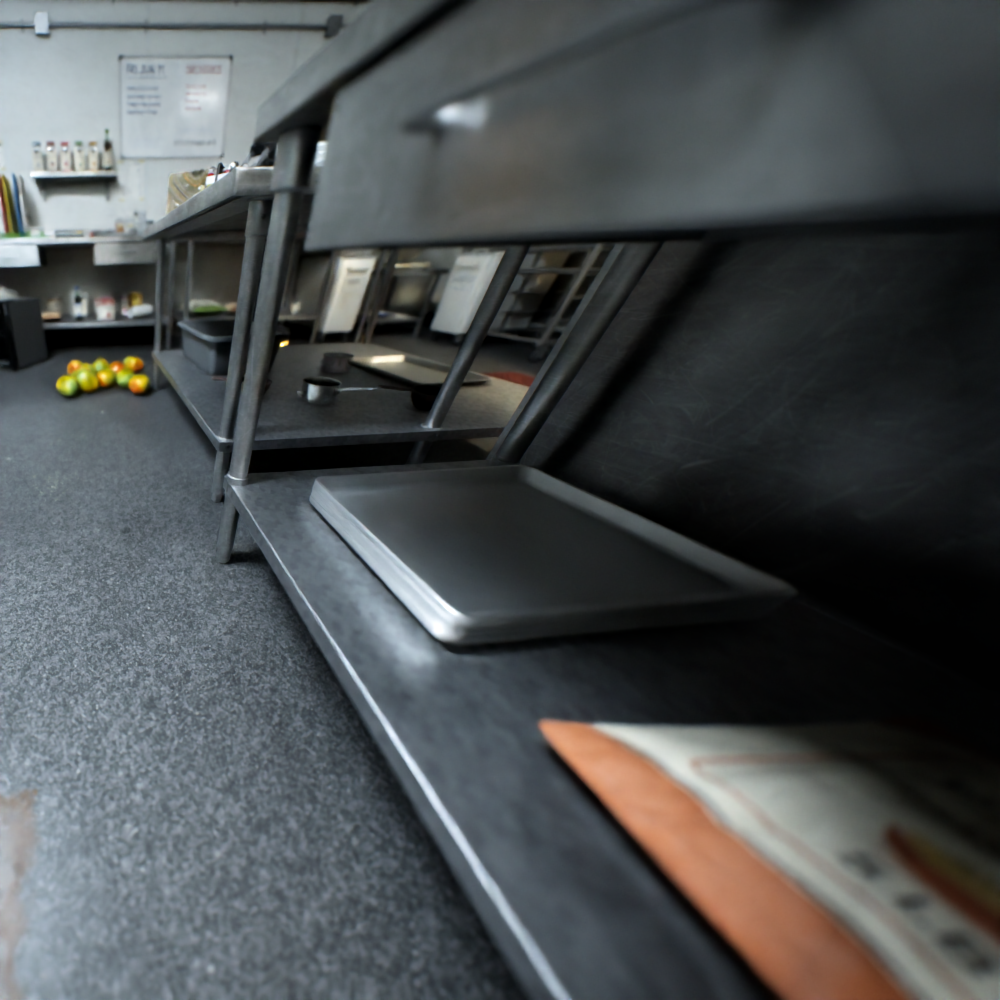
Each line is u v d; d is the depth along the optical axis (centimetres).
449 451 144.5
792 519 53.2
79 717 62.5
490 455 94.4
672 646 44.8
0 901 44.5
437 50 26.4
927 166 11.3
